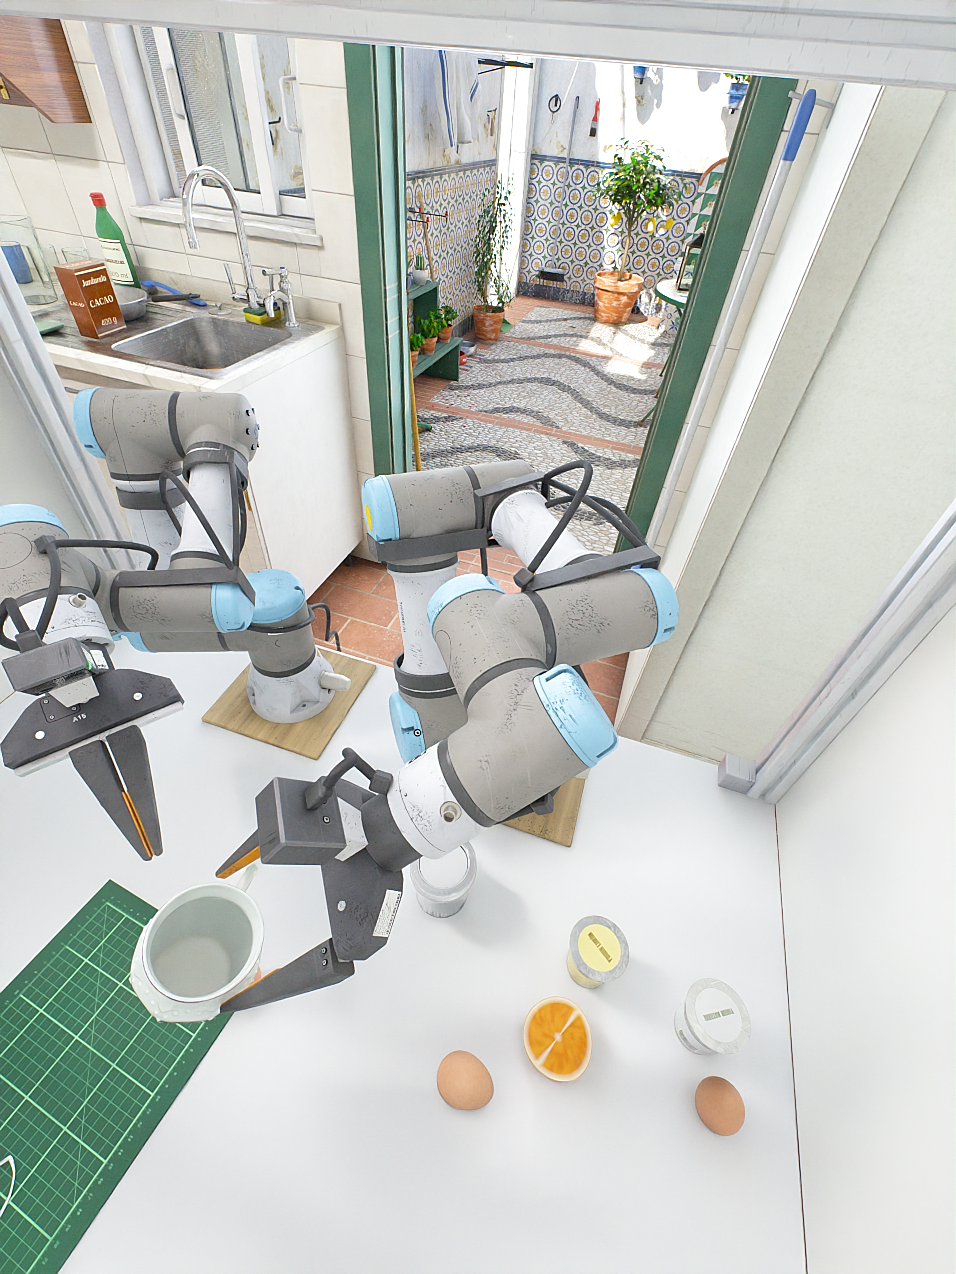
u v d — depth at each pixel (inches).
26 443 29.40
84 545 18.33
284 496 65.17
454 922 25.08
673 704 58.33
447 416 134.13
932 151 27.59
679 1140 20.27
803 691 51.62
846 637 46.53
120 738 16.91
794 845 27.07
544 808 13.63
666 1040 22.43
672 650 53.27
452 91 95.35
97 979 22.48
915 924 17.69
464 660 14.18
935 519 38.39
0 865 25.49
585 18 13.79
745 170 46.23
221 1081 20.57
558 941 24.80
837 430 36.87
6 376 27.65
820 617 46.14
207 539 22.04
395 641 78.33
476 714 13.51
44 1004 21.77
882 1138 16.60
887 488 38.13
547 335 186.58
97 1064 20.58
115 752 16.74
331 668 33.84
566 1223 18.56
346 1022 22.13
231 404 23.45
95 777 16.36
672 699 57.91
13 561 17.25
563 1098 20.90
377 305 63.65
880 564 41.65
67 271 53.61
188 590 20.96
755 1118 20.86
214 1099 20.19
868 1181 16.67
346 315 65.83
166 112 67.80
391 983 23.20
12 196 70.32
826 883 23.37
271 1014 22.14
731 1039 20.35
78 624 17.24
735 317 49.65
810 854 25.33
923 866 18.05
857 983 19.66
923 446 35.83
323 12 15.00
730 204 47.92
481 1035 22.12
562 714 12.23
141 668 34.38
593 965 21.79
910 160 27.82
